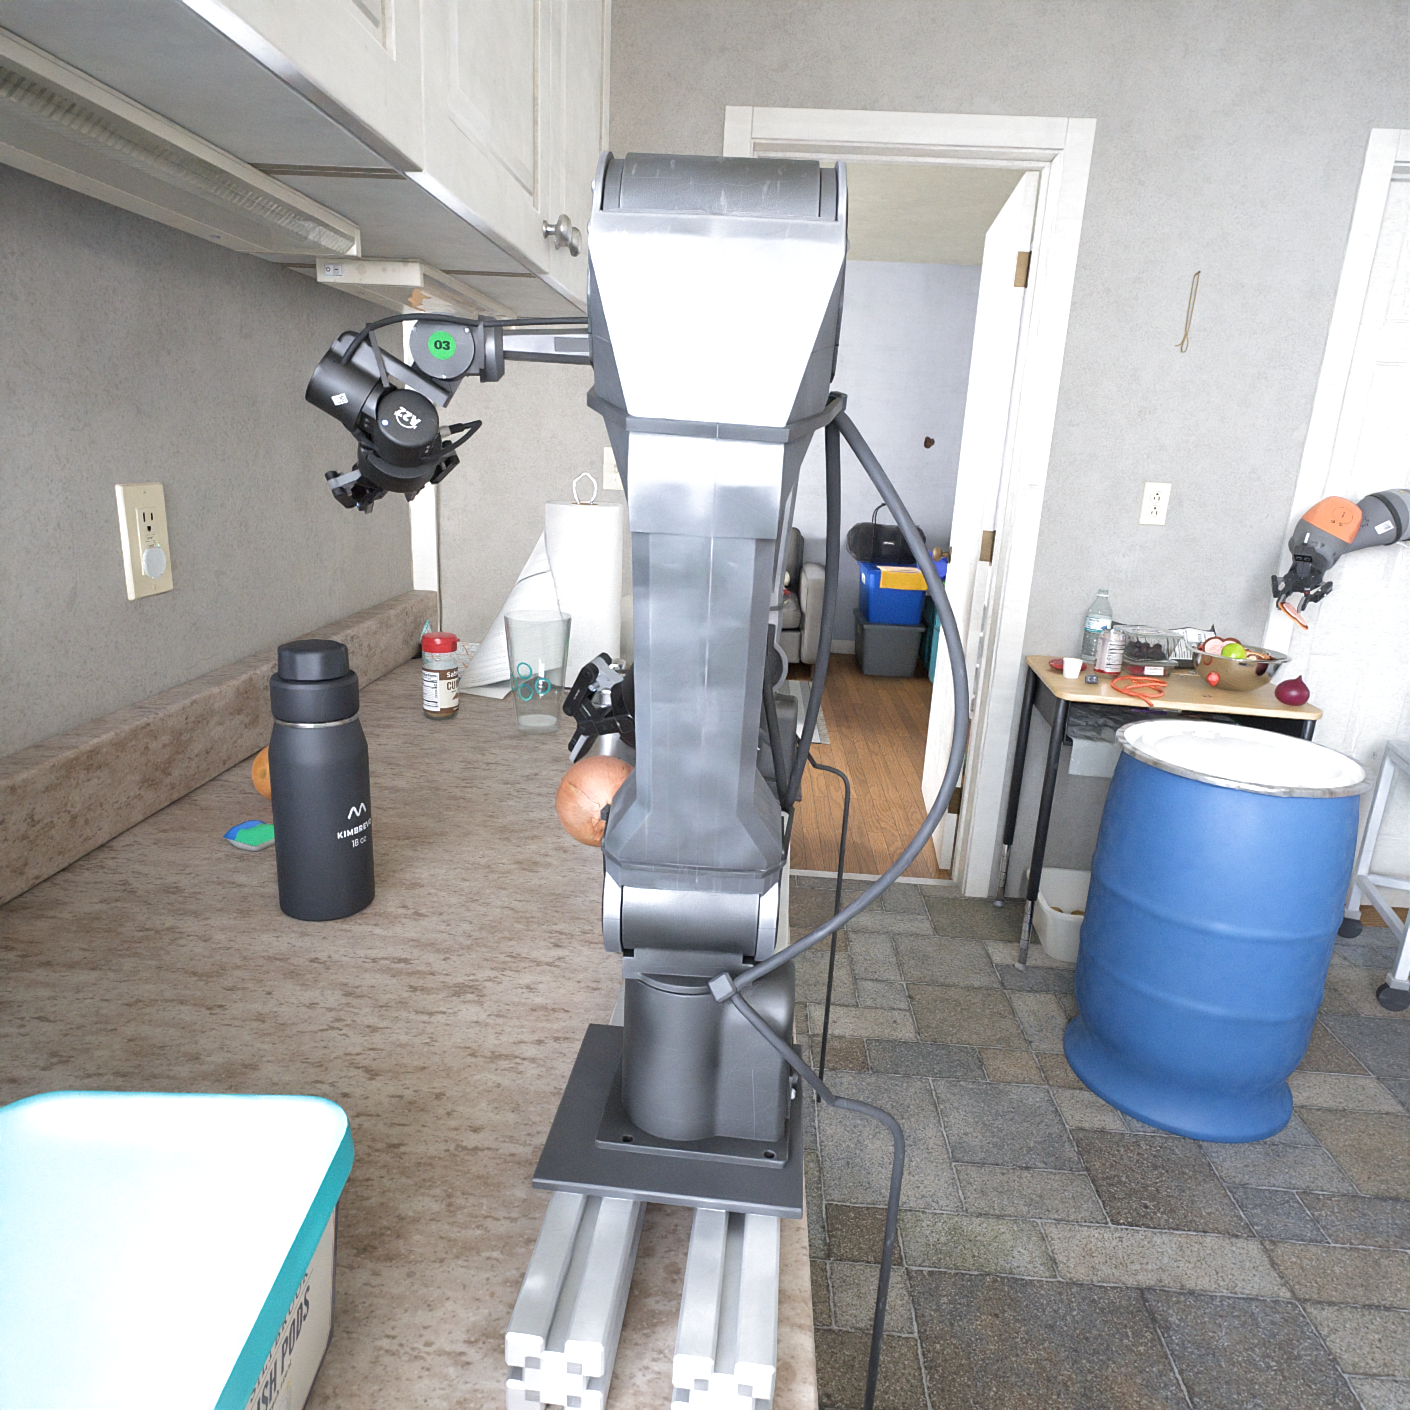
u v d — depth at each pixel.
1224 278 2.441
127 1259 0.323
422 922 0.767
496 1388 0.395
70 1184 0.354
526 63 1.020
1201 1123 1.907
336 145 0.682
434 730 1.261
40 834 0.791
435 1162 0.516
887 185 4.090
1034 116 2.356
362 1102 0.559
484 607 2.781
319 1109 0.395
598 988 0.687
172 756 0.968
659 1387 0.399
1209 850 1.777
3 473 0.789
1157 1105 1.940
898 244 5.226
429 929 0.756
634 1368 0.407
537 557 1.465
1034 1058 2.143
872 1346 0.532
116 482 0.929
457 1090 0.573
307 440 1.315
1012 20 2.318
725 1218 0.437
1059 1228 1.670
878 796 3.732
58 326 0.840
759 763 0.991
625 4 2.356
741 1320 0.386
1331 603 2.733
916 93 2.371
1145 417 2.540
